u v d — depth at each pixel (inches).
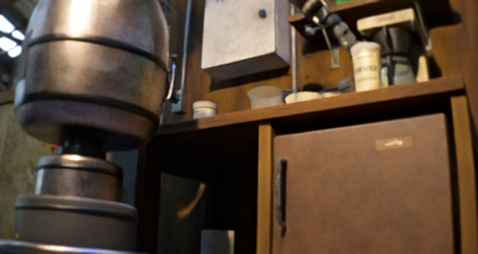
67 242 35.86
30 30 41.22
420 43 57.68
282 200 47.37
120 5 41.71
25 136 56.39
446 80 41.19
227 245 64.10
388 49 55.03
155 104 43.67
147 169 60.67
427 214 39.00
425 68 57.04
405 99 43.73
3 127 54.62
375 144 43.53
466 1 62.48
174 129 58.05
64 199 36.82
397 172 41.61
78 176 39.27
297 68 75.84
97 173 40.21
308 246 44.46
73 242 36.01
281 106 50.52
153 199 60.82
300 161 47.45
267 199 49.32
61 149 42.05
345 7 64.86
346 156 44.86
